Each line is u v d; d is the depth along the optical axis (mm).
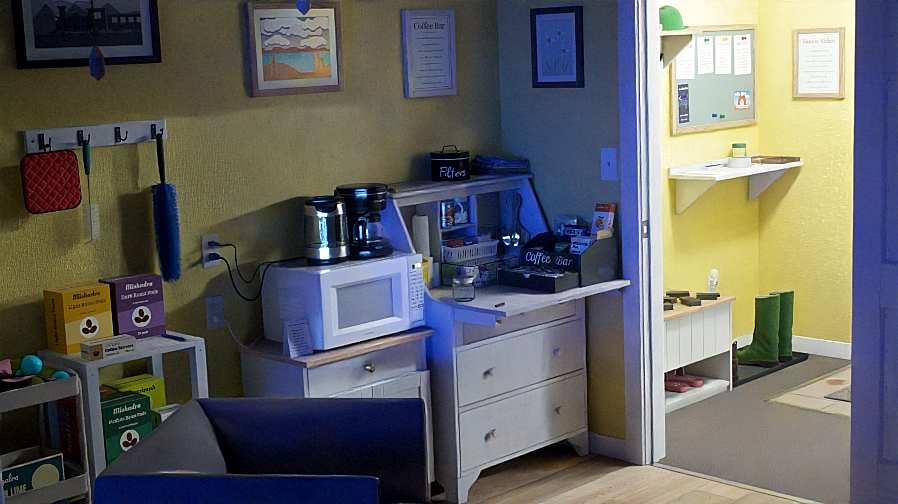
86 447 3858
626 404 5198
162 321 4216
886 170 4221
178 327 4441
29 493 3709
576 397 5272
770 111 6830
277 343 4616
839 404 5912
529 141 5388
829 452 5251
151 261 4343
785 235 6873
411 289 4678
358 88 4915
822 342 6797
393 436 3567
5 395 3631
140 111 4264
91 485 3929
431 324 4798
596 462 5247
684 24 6348
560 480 5051
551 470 5172
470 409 4841
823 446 5329
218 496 3008
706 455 5276
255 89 4554
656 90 5024
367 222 4657
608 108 5071
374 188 4617
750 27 6720
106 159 4192
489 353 4881
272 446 3546
